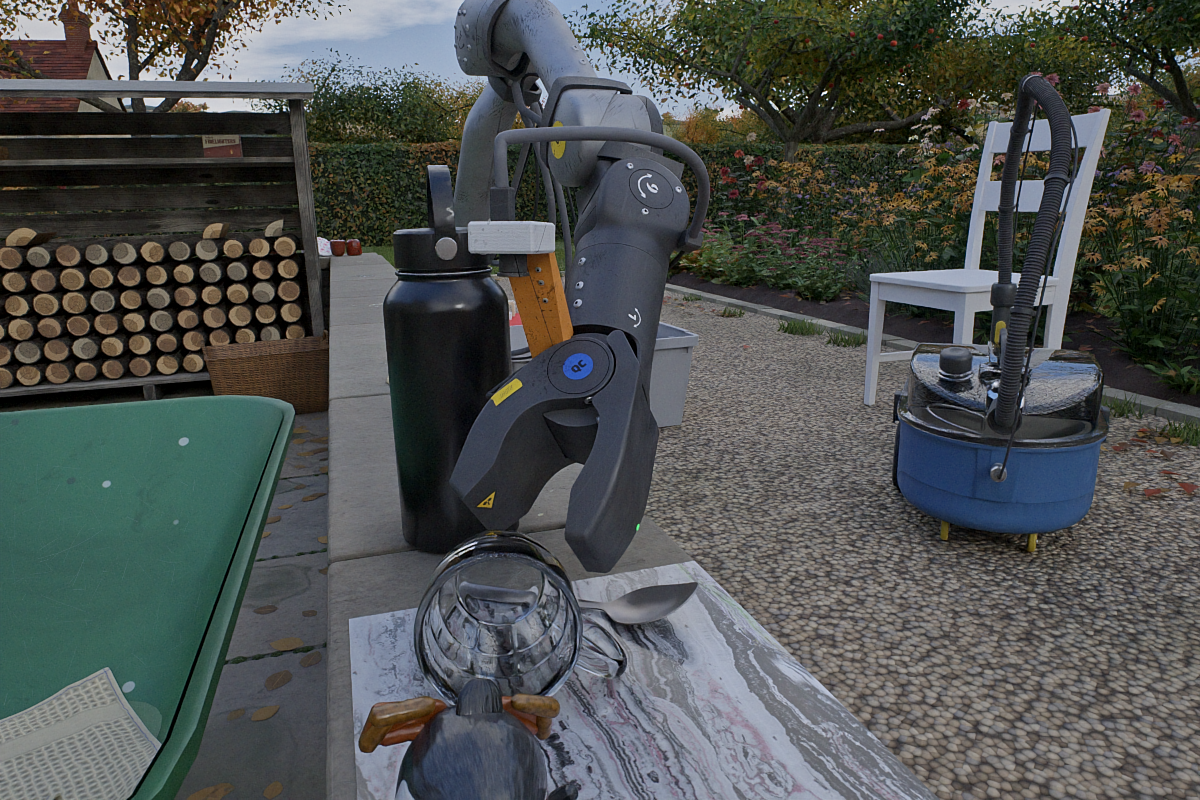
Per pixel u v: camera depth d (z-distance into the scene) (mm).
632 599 504
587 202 573
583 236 537
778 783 349
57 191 3560
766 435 2435
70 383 3347
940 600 1426
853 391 2952
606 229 524
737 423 2570
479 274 557
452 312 539
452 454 563
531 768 299
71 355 3386
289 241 3478
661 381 2484
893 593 1455
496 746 295
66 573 863
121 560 881
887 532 1718
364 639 473
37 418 959
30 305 3247
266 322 3528
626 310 494
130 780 662
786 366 3409
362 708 407
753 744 374
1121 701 1129
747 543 1681
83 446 949
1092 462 1523
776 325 4489
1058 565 1547
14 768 689
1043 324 3449
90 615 843
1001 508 1514
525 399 459
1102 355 3152
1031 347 1314
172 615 851
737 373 3295
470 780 281
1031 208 2541
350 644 467
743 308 5115
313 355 3134
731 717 394
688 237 530
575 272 522
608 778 354
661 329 2714
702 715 396
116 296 3346
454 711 308
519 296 460
